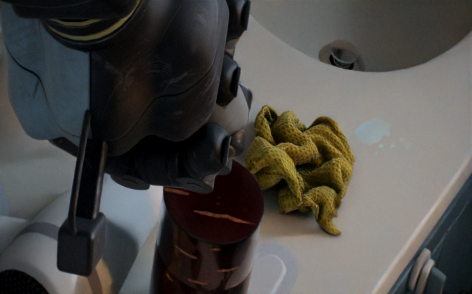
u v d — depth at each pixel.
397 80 1.188
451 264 1.523
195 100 0.536
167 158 0.592
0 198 0.970
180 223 0.823
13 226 0.877
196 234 0.819
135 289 0.935
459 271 1.615
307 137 1.049
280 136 1.051
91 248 0.507
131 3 0.459
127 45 0.506
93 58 0.506
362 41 1.476
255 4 1.455
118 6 0.453
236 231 0.828
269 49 1.179
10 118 1.037
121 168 0.597
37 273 0.808
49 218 0.850
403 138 1.128
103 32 0.486
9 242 0.870
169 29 0.514
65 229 0.508
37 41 0.529
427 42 1.492
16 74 0.546
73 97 0.514
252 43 1.180
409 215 1.057
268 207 1.027
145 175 0.600
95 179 0.523
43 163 1.008
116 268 0.864
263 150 1.004
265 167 1.009
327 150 1.065
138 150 0.600
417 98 1.174
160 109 0.534
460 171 1.116
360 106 1.147
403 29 1.505
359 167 1.087
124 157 0.595
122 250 0.874
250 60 1.161
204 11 0.523
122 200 0.893
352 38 1.476
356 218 1.040
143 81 0.521
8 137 1.020
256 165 1.004
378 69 1.444
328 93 1.151
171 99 0.531
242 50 1.169
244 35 1.186
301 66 1.171
